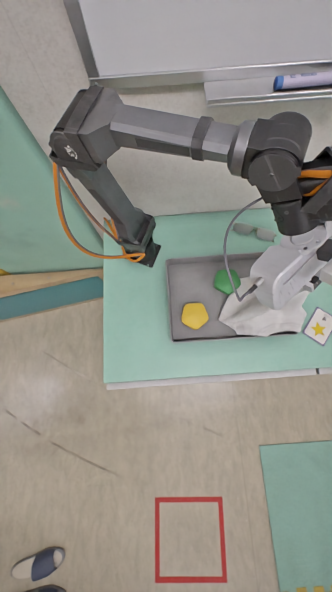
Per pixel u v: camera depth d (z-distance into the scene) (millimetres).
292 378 1341
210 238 739
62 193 586
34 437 1293
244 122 252
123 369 646
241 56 355
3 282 1056
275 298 346
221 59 357
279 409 1302
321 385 1329
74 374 1371
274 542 1147
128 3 293
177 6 299
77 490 1227
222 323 668
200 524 1179
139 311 686
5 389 1358
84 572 1141
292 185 264
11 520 1200
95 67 352
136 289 703
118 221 529
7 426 1309
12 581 1138
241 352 651
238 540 1160
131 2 293
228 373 638
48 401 1337
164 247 735
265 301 370
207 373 639
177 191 661
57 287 1121
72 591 1124
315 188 263
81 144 308
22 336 1432
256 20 317
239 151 253
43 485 1235
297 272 353
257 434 1274
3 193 566
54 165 370
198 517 1187
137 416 1308
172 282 702
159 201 699
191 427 1289
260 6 304
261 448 1248
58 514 1202
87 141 302
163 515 1192
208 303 683
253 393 1326
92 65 349
